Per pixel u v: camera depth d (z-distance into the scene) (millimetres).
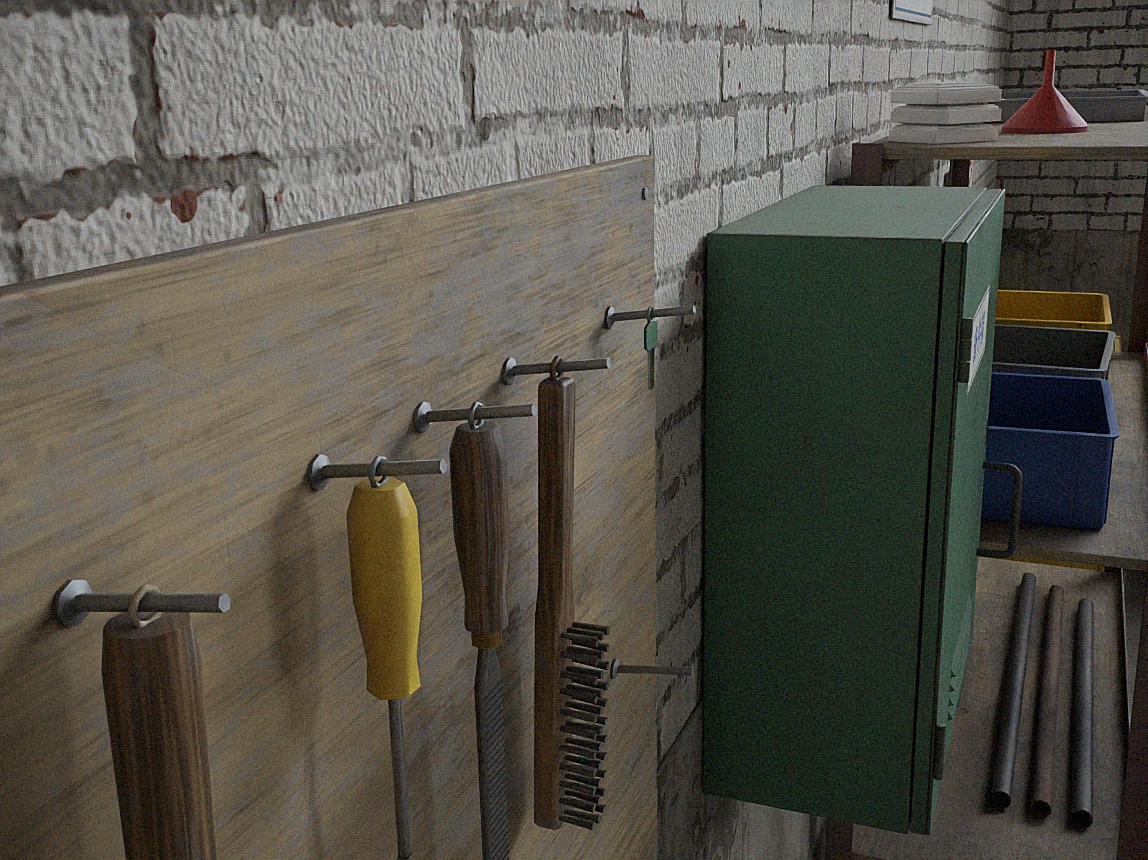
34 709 388
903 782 1162
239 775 490
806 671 1169
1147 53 4282
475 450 583
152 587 386
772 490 1133
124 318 409
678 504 1097
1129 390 2449
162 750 384
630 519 913
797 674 1173
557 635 710
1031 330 2369
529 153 742
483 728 625
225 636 474
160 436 430
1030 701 2334
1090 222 4487
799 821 1795
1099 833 1936
